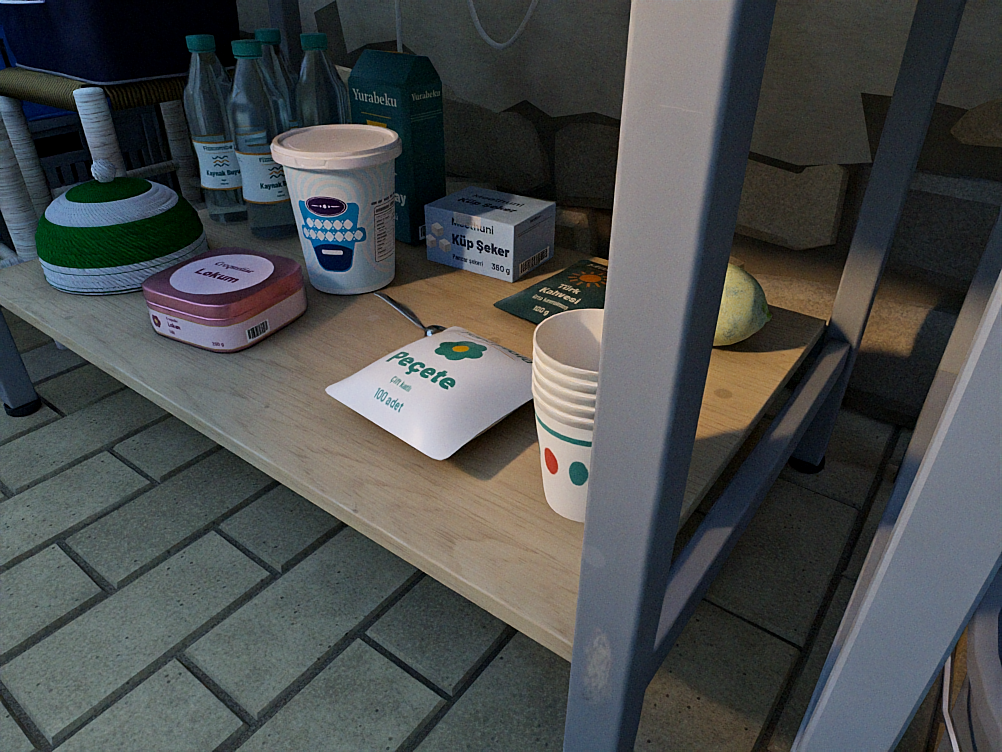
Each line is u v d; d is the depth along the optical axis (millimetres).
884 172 561
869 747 195
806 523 663
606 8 777
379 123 730
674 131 183
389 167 635
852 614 398
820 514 674
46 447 744
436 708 499
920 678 175
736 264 830
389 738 477
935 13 496
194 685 507
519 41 863
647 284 208
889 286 744
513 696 506
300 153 588
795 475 724
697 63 171
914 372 753
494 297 676
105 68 847
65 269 655
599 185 884
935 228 680
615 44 788
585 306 614
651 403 227
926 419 567
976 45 593
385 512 418
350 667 524
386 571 606
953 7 488
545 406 373
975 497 147
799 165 725
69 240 646
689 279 199
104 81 855
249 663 525
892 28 623
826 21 651
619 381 231
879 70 644
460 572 379
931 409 579
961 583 157
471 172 1007
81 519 652
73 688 503
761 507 681
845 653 187
